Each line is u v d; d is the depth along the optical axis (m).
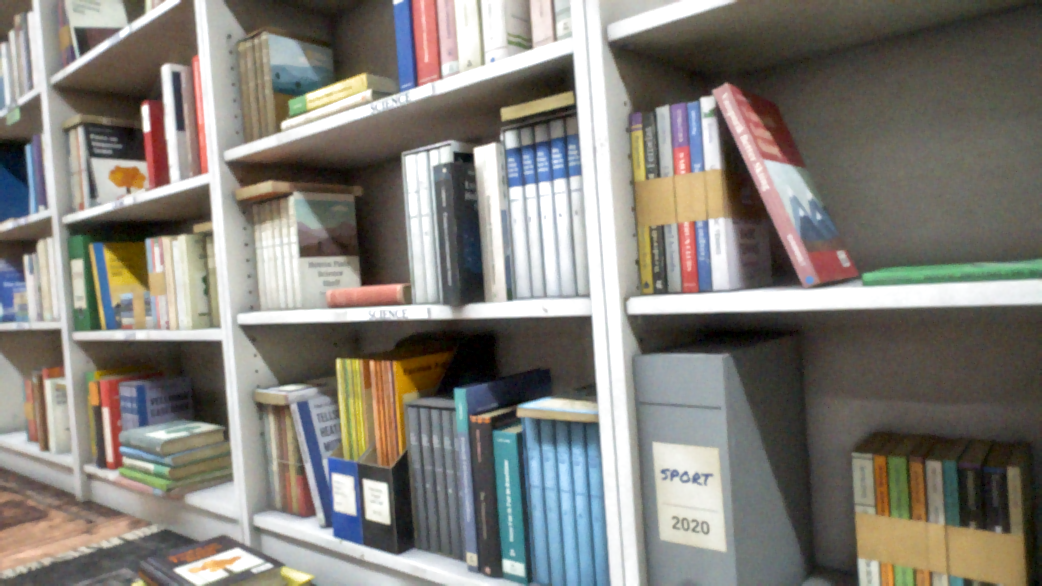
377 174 1.398
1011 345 0.760
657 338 0.812
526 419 0.898
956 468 0.698
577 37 0.763
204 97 1.270
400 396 1.063
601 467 0.835
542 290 0.882
